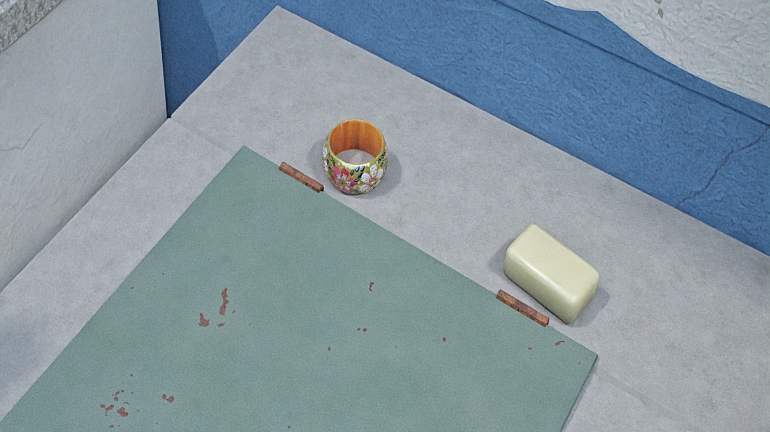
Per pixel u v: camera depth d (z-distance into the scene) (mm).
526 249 1124
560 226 1194
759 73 1077
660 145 1190
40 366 1079
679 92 1144
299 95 1337
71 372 1065
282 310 1112
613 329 1102
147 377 1061
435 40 1320
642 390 1055
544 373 1059
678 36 1113
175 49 1652
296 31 1418
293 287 1132
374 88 1344
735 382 1060
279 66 1373
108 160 1635
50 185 1532
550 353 1075
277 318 1106
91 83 1537
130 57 1597
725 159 1148
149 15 1604
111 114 1603
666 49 1129
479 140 1283
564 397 1041
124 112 1630
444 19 1295
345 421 1026
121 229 1197
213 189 1224
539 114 1274
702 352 1083
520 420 1025
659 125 1179
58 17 1429
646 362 1076
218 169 1255
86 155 1583
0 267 1495
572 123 1251
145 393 1049
